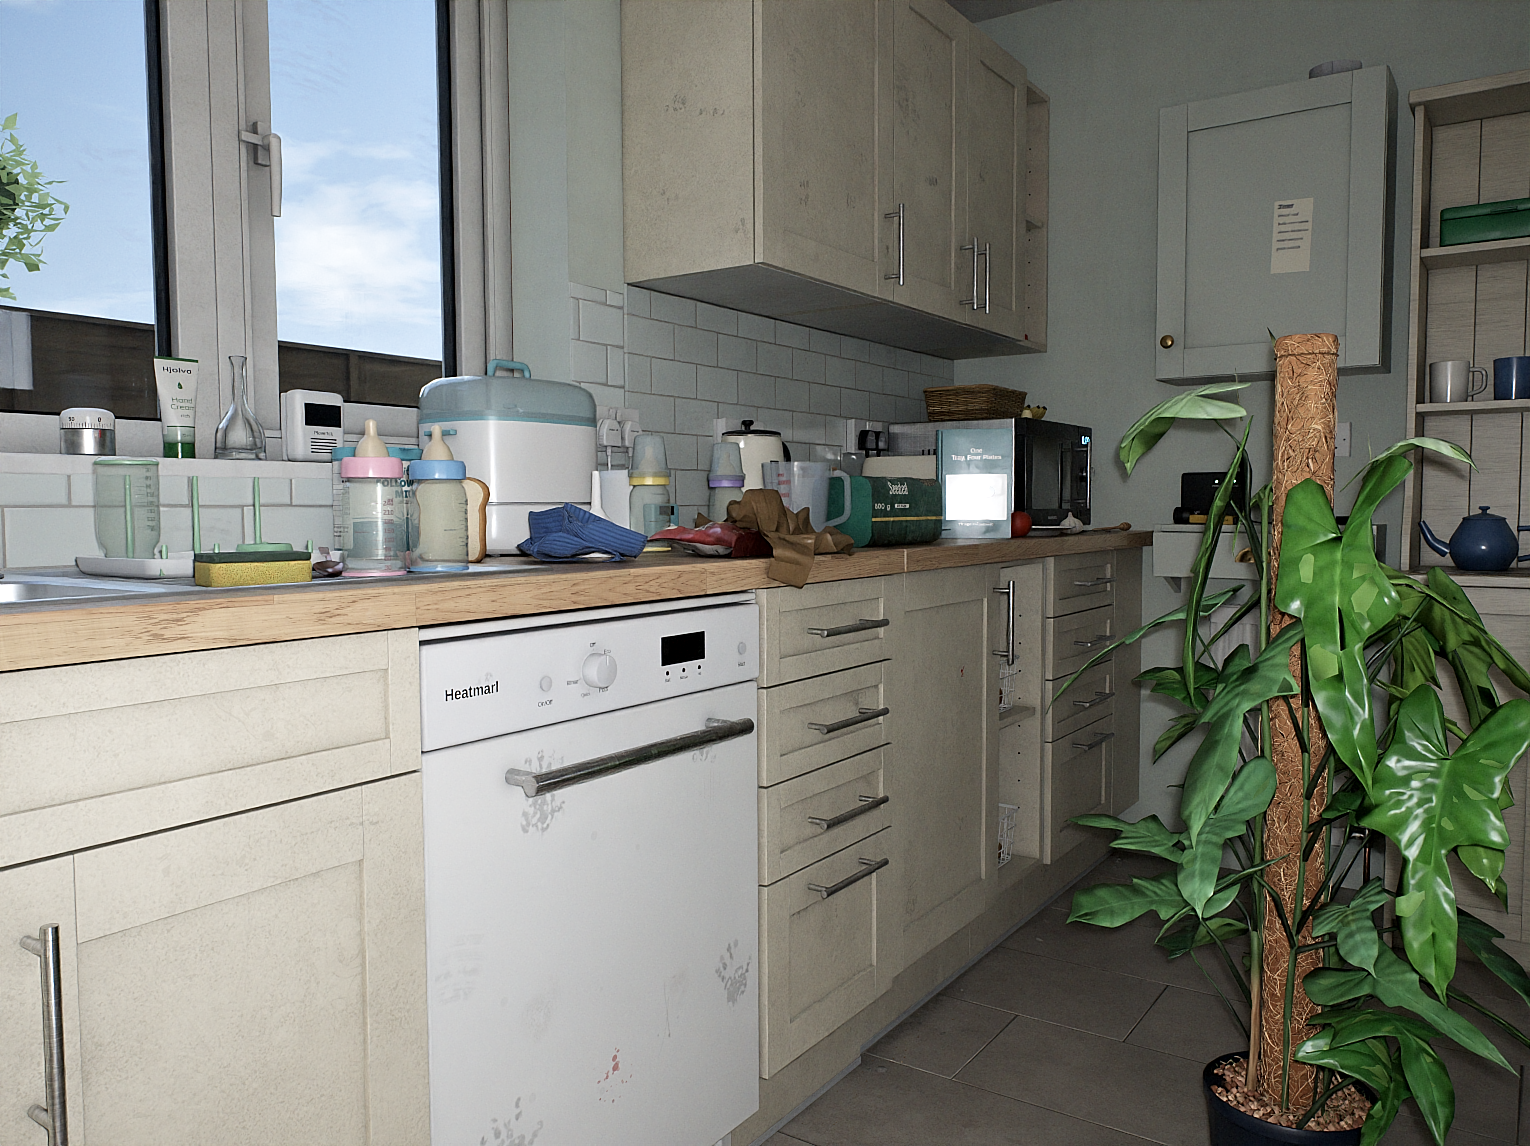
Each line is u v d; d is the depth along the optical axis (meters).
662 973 1.471
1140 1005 2.254
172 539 1.526
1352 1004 1.522
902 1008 2.197
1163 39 3.083
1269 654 1.359
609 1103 1.394
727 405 2.530
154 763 0.925
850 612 1.839
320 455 1.743
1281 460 1.499
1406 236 2.785
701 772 1.527
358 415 1.957
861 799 1.859
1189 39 3.045
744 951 1.622
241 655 0.976
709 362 2.472
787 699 1.680
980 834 2.336
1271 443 2.982
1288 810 1.509
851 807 1.861
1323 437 1.472
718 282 2.246
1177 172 2.875
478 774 1.207
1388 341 2.761
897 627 1.995
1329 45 2.859
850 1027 1.996
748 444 2.219
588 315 2.166
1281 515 1.500
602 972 1.377
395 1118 1.122
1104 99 3.180
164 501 1.516
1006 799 2.684
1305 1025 1.518
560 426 1.754
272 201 1.769
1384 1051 1.371
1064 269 3.269
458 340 2.145
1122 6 3.140
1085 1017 2.203
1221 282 2.837
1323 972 1.463
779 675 1.660
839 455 2.932
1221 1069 1.622
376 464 1.195
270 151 1.763
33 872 0.846
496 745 1.227
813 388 2.820
